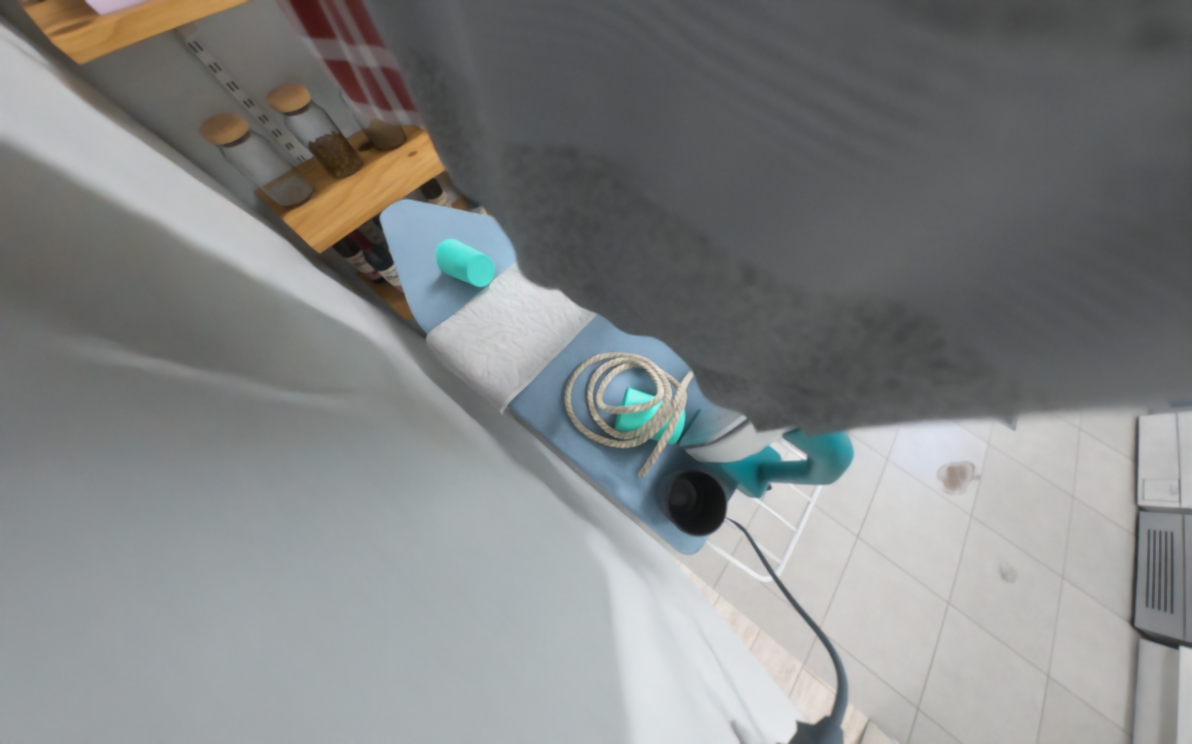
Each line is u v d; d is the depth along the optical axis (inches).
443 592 4.65
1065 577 43.12
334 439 6.05
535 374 19.31
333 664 2.72
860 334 2.73
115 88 18.21
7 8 14.22
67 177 6.32
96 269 4.69
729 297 3.01
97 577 2.03
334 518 4.29
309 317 11.97
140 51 18.14
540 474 21.84
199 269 7.78
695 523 14.55
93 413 2.92
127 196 8.03
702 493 15.86
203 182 19.16
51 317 3.39
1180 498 43.92
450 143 4.61
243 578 2.77
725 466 15.22
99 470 2.57
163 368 4.13
